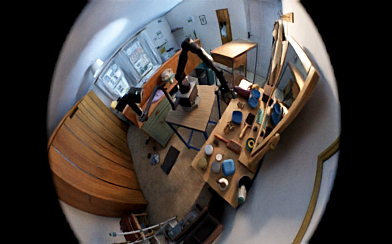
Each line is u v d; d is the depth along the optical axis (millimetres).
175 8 1874
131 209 1072
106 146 1341
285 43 325
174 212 1217
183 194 1337
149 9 1023
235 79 1452
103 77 1895
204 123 809
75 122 504
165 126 1662
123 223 717
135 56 2656
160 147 1957
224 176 551
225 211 670
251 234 136
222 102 1915
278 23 244
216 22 1739
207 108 875
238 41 1219
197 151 1618
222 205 1000
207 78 2108
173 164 1657
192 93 845
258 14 707
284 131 282
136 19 1070
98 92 1852
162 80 1549
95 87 1659
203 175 606
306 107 105
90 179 501
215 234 230
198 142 1693
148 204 1401
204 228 337
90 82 1242
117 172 1246
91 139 906
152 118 1385
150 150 2027
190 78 1985
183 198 1303
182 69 633
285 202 91
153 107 1328
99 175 737
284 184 136
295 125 177
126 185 1253
